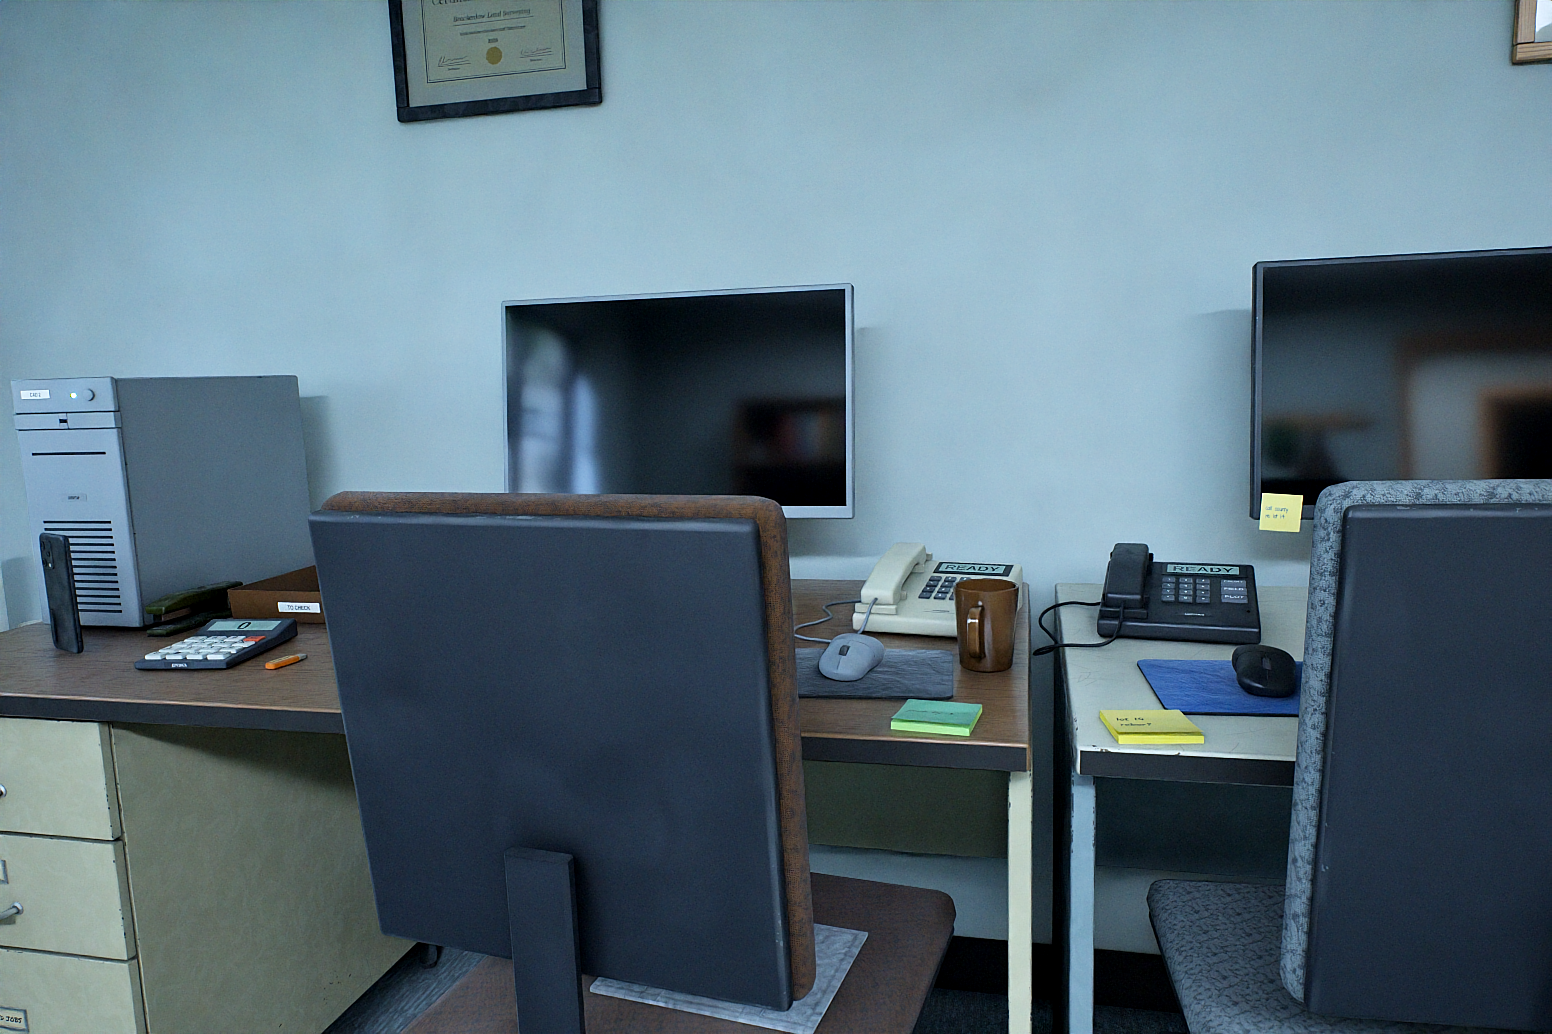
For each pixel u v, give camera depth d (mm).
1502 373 1369
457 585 837
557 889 842
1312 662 767
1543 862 746
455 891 921
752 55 1719
